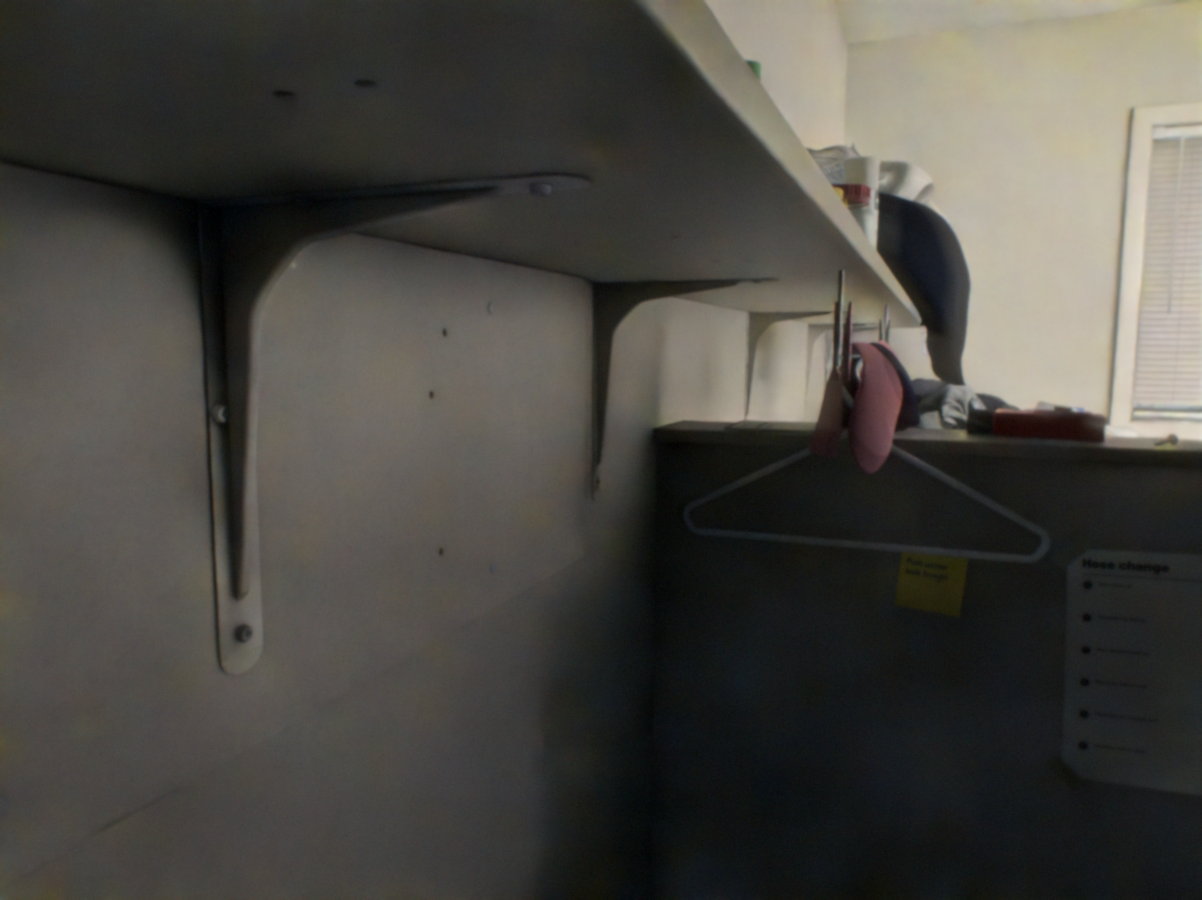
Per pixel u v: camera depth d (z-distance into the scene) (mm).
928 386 2658
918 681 1086
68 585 367
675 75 225
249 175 360
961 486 957
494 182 364
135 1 179
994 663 1051
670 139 294
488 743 769
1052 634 1023
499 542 730
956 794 1083
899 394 925
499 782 792
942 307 1612
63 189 357
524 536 774
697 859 1225
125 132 289
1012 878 1069
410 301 592
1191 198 2684
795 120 2091
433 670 677
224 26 192
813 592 1124
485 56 211
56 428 359
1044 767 1042
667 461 1180
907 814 1109
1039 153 2804
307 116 267
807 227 506
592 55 210
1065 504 1004
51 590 360
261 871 510
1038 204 2820
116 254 381
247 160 331
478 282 676
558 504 840
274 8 182
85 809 380
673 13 198
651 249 623
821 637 1126
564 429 845
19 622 348
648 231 527
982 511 1038
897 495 1072
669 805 1233
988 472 1031
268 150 314
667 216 466
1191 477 954
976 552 959
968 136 2876
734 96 255
